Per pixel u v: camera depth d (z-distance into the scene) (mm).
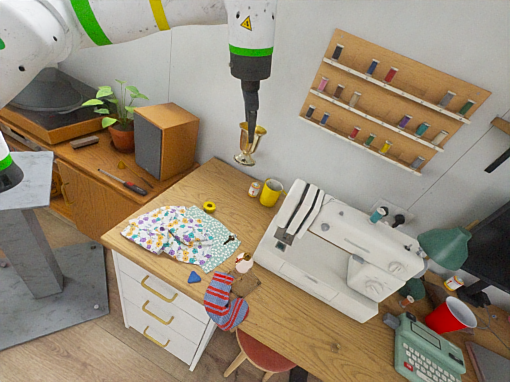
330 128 861
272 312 660
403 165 809
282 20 782
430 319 780
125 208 967
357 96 765
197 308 706
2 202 680
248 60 506
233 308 619
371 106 771
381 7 673
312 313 695
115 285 1269
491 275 792
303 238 793
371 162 908
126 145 1080
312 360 599
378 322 742
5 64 376
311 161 1002
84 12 476
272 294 700
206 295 633
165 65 1035
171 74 1046
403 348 670
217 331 1257
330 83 812
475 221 717
